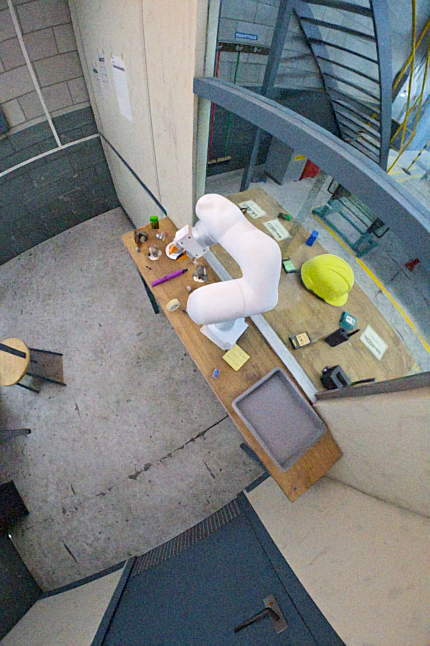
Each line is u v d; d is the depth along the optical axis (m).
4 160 1.191
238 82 1.684
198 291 0.412
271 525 0.841
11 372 1.071
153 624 0.485
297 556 0.580
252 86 1.783
